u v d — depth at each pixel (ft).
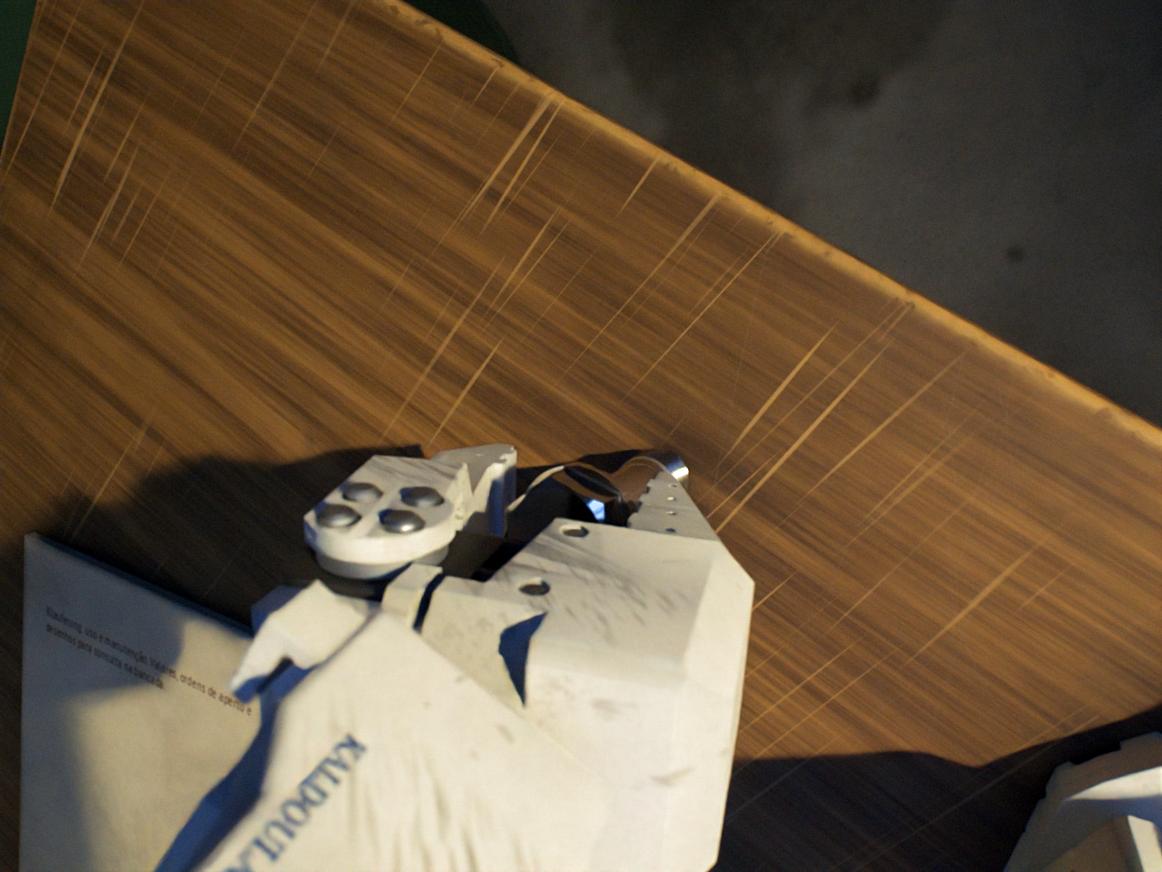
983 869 0.696
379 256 0.852
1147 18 2.886
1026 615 0.654
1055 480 0.632
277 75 0.872
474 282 0.812
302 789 0.208
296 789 0.208
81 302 1.044
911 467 0.673
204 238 0.946
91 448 1.077
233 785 0.232
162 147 0.951
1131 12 2.902
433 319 0.837
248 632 0.989
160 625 1.046
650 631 0.344
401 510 0.412
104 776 1.138
